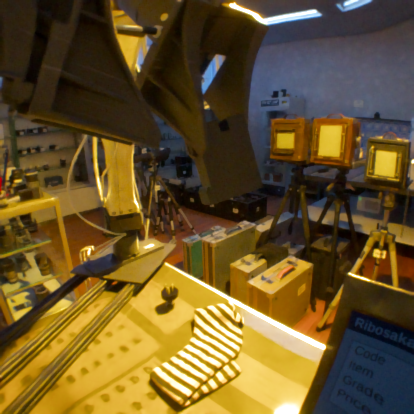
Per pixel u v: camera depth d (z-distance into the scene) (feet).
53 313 1.759
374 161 4.098
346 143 4.708
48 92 0.412
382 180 4.141
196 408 1.127
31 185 4.792
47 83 0.407
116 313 1.758
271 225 6.774
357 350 0.759
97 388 1.212
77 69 0.479
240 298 5.915
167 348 1.491
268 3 9.001
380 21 10.275
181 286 2.053
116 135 0.547
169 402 1.159
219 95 0.958
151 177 8.968
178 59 0.730
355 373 0.750
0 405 1.158
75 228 11.477
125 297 1.853
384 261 7.999
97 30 0.480
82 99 0.501
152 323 1.686
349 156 4.725
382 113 12.137
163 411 1.109
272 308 4.889
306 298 5.826
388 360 0.695
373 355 0.724
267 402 1.139
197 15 0.626
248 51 0.844
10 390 1.202
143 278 2.005
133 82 0.549
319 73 13.763
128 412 1.093
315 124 4.982
